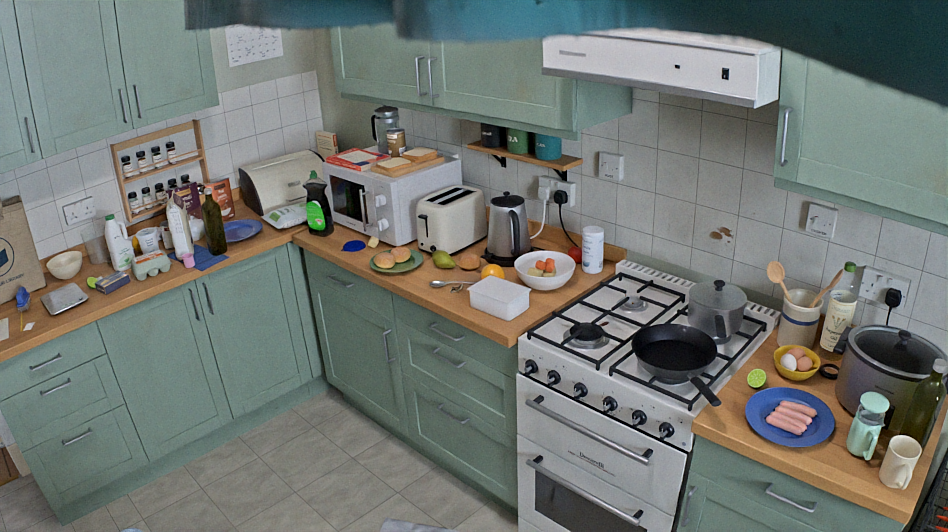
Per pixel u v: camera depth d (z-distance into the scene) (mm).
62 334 2099
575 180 2345
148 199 2767
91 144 2540
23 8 1902
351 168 2571
